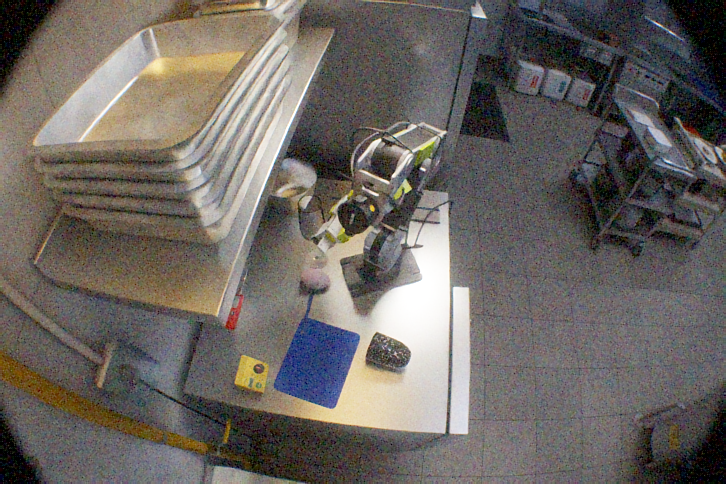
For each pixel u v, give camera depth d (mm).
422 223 1150
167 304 382
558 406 1706
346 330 951
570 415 1672
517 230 2375
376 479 1517
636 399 1686
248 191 480
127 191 323
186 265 412
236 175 407
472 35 838
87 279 393
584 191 2640
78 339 475
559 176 2717
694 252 2343
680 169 1509
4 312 308
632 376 1773
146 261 413
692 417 1131
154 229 406
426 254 1095
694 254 2330
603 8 2794
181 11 604
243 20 454
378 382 877
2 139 271
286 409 829
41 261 374
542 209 2497
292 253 1083
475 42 853
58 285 404
